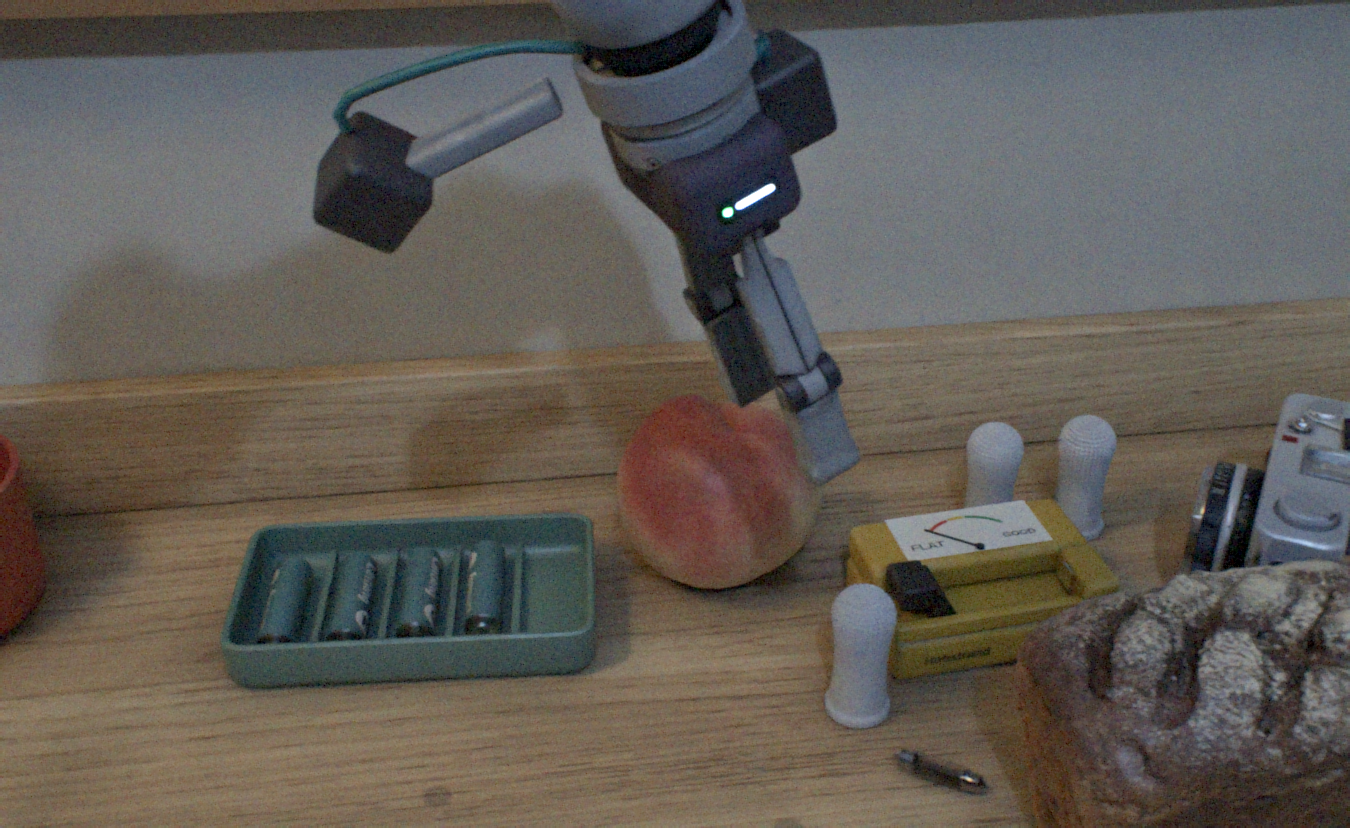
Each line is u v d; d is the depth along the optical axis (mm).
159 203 622
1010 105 650
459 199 638
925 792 534
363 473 682
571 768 544
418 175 389
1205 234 696
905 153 655
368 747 553
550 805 529
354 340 666
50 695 577
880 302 692
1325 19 649
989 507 621
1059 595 595
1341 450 590
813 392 429
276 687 580
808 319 424
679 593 628
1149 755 437
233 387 652
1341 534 546
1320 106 670
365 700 574
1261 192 689
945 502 683
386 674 576
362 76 605
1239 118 668
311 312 656
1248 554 560
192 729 561
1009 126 655
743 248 408
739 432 604
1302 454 590
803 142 411
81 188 614
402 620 586
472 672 579
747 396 491
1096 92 652
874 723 560
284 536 633
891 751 551
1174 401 722
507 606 614
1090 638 468
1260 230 699
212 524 669
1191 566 602
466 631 592
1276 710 437
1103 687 455
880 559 591
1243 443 725
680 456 590
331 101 609
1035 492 690
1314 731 430
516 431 681
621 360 671
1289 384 726
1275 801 447
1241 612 458
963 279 692
